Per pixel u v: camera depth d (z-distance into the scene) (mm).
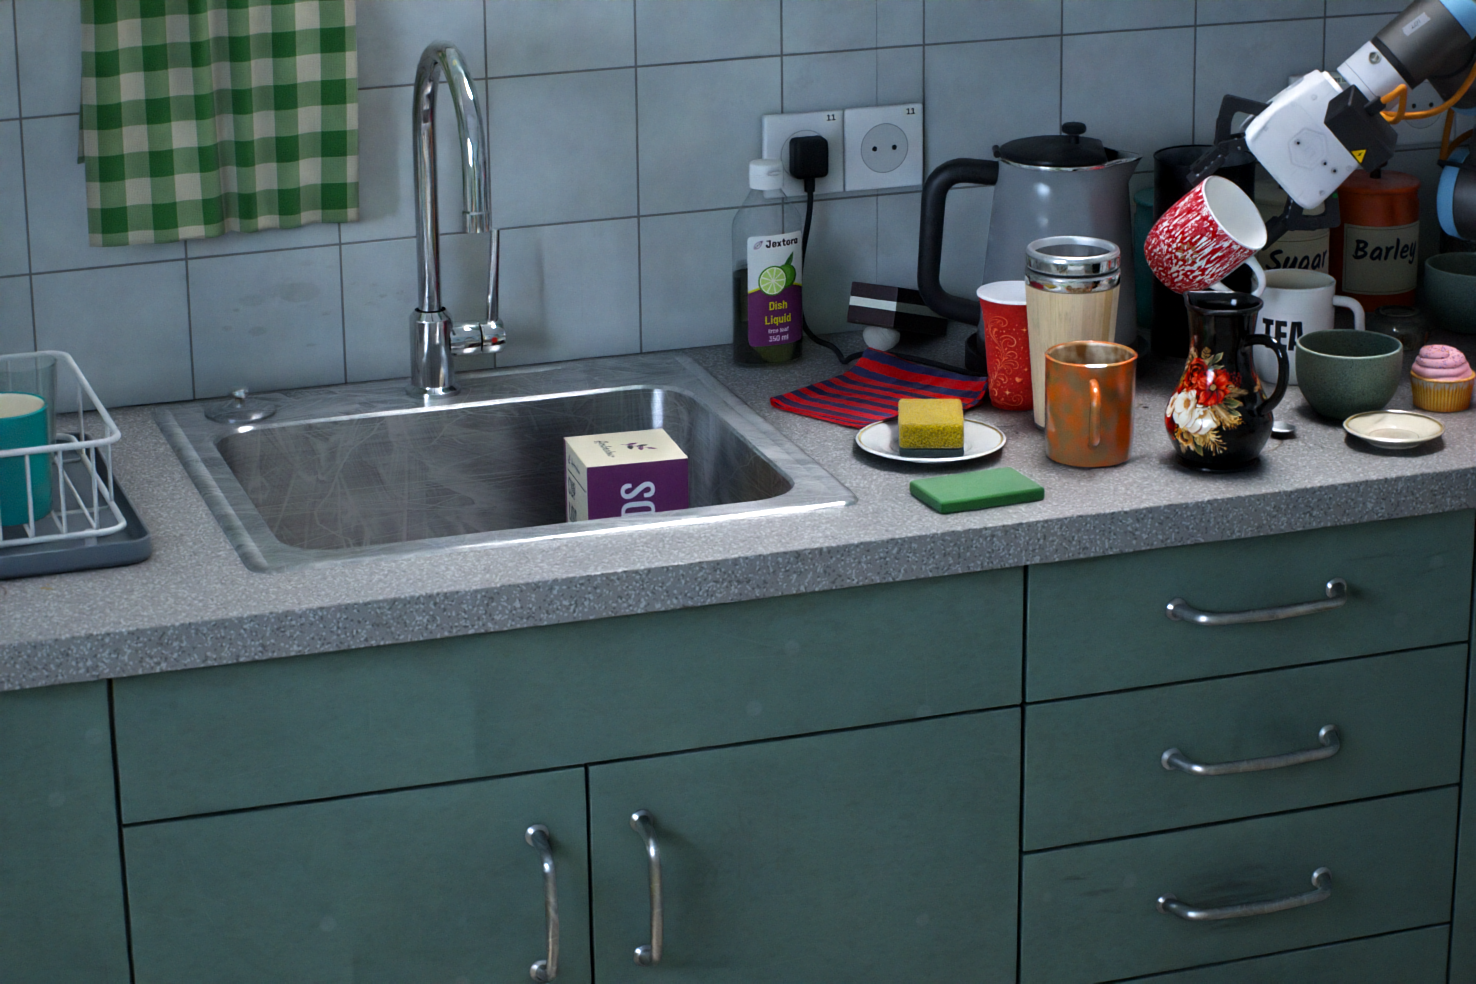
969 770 3187
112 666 2862
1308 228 3412
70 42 3320
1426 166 3818
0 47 3300
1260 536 3212
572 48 3478
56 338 3399
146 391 3443
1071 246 3331
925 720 3158
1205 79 3704
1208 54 3696
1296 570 3234
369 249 3473
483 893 3070
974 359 3495
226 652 2889
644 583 2989
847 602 3099
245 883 2997
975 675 3160
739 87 3545
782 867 3155
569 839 3081
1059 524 3097
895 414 3371
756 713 3103
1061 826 3234
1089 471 3215
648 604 2995
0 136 3325
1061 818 3232
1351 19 3737
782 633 3088
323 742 2983
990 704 3174
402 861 3037
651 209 3553
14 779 2905
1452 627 3307
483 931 3081
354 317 3488
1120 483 3181
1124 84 3676
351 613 2914
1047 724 3198
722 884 3141
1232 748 3268
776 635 3087
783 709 3110
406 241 3482
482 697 3016
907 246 3652
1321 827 3326
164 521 3112
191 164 3332
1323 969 3375
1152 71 3682
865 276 3647
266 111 3344
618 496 3294
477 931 3079
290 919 3020
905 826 3183
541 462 3466
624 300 3572
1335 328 3656
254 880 2999
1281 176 3376
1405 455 3249
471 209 3216
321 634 2911
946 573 3076
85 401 3426
